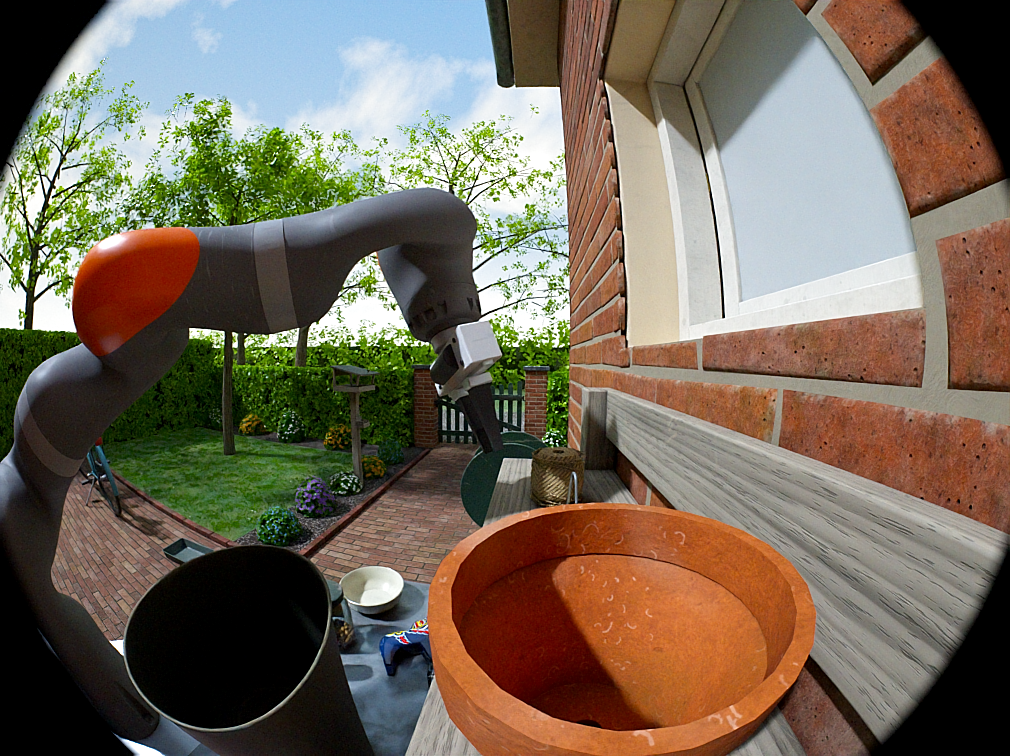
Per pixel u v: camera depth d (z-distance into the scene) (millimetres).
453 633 68
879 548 52
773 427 162
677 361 316
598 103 578
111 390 201
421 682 362
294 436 4538
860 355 94
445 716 107
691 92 467
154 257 182
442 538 2296
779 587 71
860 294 159
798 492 107
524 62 1346
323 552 1892
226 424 3472
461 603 102
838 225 223
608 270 633
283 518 1919
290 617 273
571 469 388
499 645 111
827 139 198
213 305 243
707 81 409
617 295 569
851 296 169
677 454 252
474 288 403
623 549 145
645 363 418
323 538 2012
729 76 340
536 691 118
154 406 3606
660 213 542
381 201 324
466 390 373
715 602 101
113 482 1230
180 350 295
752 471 147
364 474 3374
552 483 386
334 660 185
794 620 51
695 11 284
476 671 55
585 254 913
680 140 496
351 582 575
